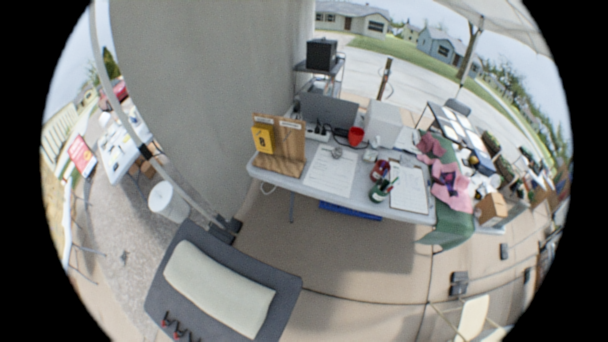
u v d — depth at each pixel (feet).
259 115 2.066
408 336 1.762
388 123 2.463
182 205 3.817
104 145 2.643
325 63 4.267
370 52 21.800
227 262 1.597
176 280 1.204
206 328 0.911
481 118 10.617
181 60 1.468
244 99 3.264
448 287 2.481
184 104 1.852
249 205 4.560
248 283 1.386
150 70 1.126
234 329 1.002
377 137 2.249
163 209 3.026
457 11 2.490
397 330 2.006
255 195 4.798
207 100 2.270
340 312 2.628
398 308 2.481
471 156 2.733
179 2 0.888
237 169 3.811
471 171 2.506
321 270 3.407
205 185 2.767
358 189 2.276
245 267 1.587
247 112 3.518
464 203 1.938
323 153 2.734
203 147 2.502
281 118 2.006
